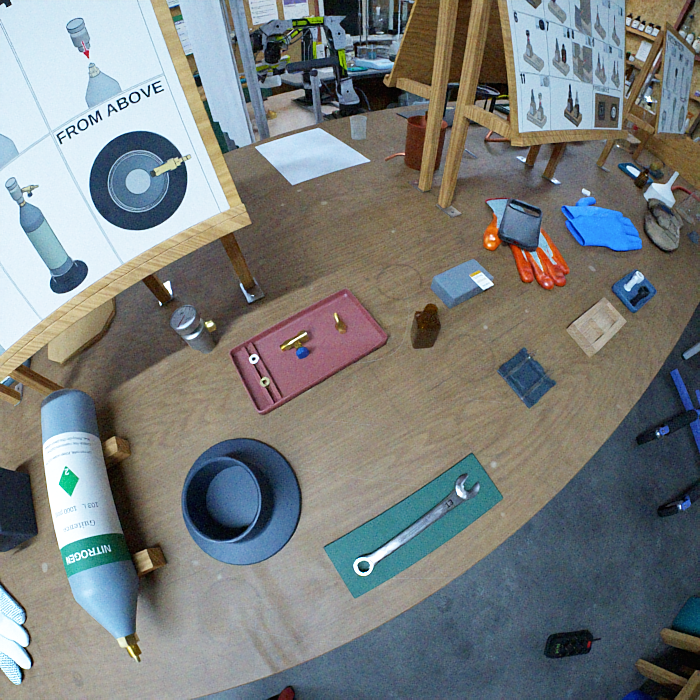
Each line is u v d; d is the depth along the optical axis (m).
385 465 0.348
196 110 0.175
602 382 0.380
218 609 0.273
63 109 0.120
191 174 0.204
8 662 0.175
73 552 0.211
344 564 0.296
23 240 0.154
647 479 1.058
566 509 1.052
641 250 0.519
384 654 0.852
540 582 0.930
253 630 0.263
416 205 0.559
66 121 0.126
